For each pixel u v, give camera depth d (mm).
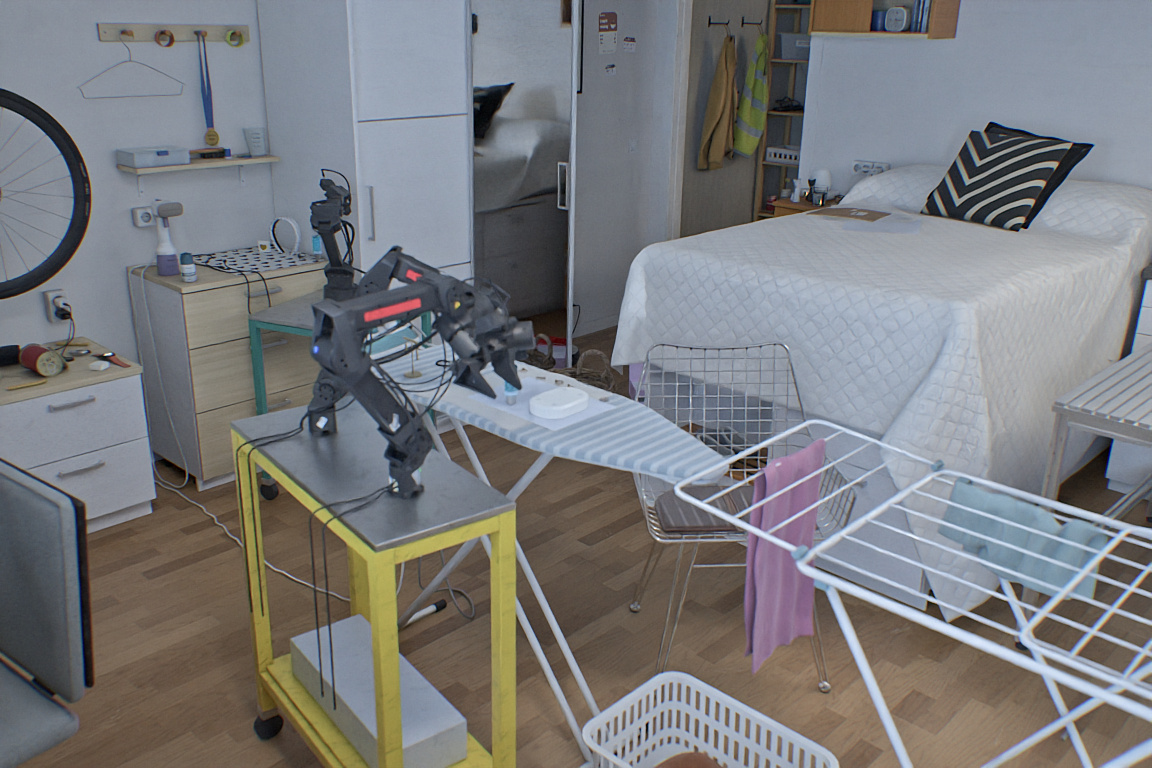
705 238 3712
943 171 4531
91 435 3537
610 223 5975
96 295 3937
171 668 2946
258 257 4153
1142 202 4013
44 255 3769
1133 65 4272
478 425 2349
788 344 3293
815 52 5211
